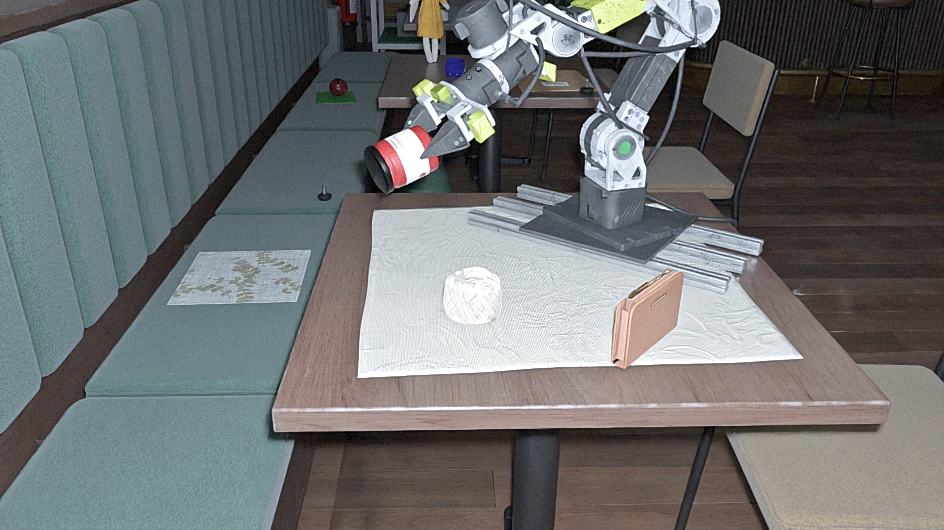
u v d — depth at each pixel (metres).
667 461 1.846
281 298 1.608
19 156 1.164
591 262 1.102
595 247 1.085
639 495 1.738
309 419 0.782
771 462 1.149
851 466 1.142
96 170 1.446
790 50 5.375
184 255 1.812
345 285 1.031
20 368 1.164
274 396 1.294
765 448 1.178
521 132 4.519
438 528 1.640
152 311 1.553
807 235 3.135
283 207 2.095
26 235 1.182
